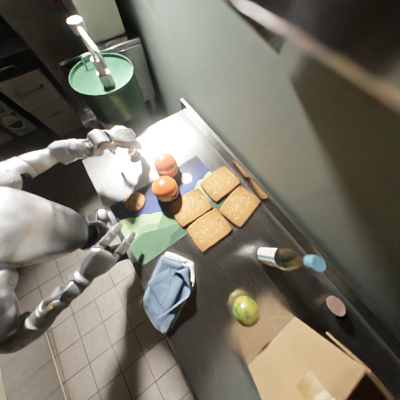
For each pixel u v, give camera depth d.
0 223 0.325
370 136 0.242
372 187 0.277
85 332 1.149
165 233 0.540
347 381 0.266
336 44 0.066
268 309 0.461
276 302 0.467
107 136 0.484
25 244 0.350
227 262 0.508
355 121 0.247
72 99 0.946
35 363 0.990
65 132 1.620
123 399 1.022
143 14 0.613
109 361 1.090
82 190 1.555
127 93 0.615
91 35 0.675
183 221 0.544
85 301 1.219
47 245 0.397
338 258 0.444
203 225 0.538
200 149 0.666
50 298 0.358
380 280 0.368
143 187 0.602
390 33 0.054
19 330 0.344
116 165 0.640
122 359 1.094
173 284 0.460
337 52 0.067
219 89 0.478
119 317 1.181
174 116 0.733
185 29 0.459
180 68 0.601
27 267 1.308
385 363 0.417
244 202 0.567
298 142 0.351
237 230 0.544
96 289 1.247
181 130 0.703
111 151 0.536
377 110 0.220
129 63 0.640
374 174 0.264
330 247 0.447
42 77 1.195
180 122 0.720
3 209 0.338
